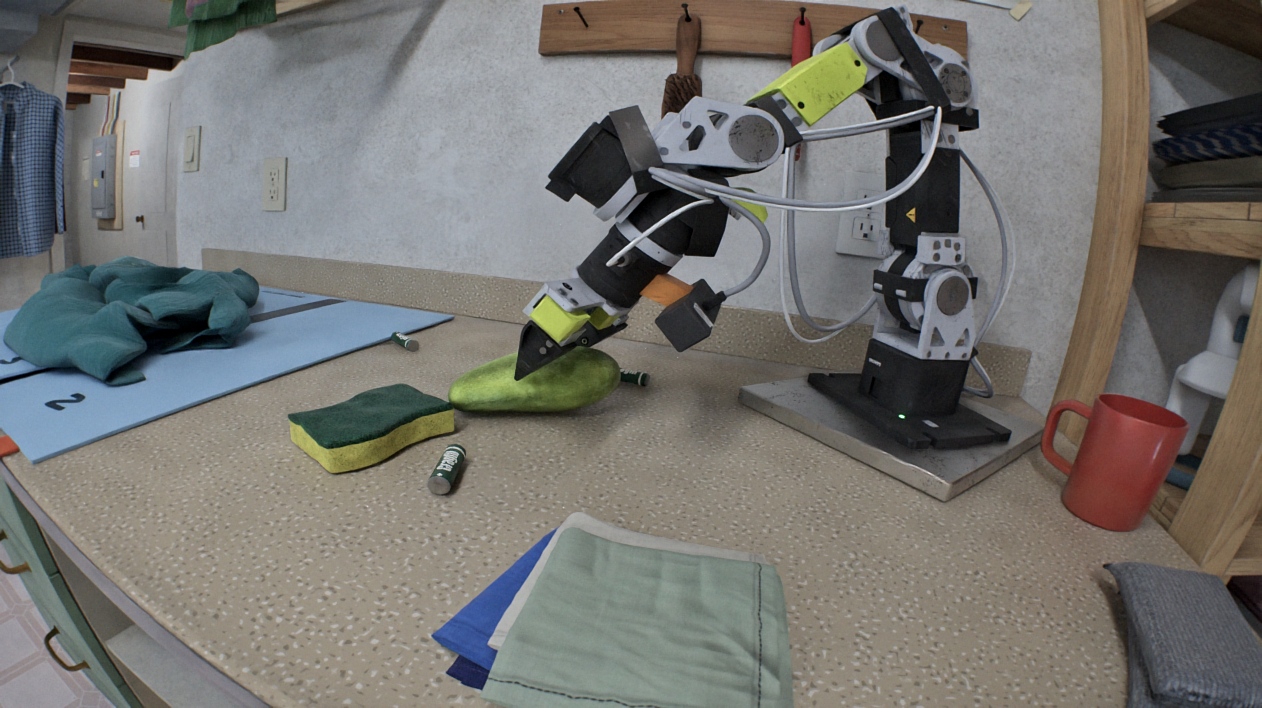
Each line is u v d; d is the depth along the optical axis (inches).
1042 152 20.34
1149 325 19.78
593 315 16.00
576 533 10.03
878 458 14.94
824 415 17.73
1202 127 13.46
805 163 24.78
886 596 9.25
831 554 10.85
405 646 7.58
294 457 13.43
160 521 9.46
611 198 14.53
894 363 17.36
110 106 124.97
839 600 9.24
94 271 21.13
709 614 8.17
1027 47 19.16
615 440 16.59
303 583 8.67
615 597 8.56
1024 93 19.92
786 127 13.89
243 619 7.38
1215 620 5.00
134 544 8.47
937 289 15.77
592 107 27.62
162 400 15.28
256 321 26.41
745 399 20.16
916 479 13.73
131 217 129.53
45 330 15.78
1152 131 17.51
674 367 24.81
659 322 14.27
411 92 30.99
